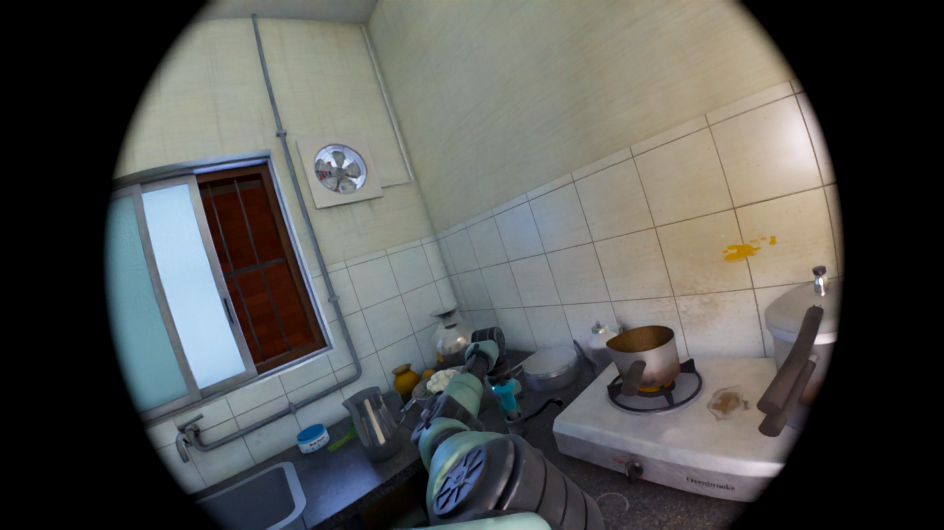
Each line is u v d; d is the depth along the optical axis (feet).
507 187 4.045
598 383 2.515
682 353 2.906
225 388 3.770
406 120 5.320
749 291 2.346
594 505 0.695
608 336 3.118
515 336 4.710
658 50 2.372
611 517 1.626
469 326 4.663
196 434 3.207
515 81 3.505
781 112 1.861
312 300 4.540
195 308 3.737
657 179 2.681
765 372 1.812
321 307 4.371
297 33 4.704
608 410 2.126
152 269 3.419
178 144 3.580
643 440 1.726
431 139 4.950
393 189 5.320
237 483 3.146
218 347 3.825
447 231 5.279
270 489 3.257
